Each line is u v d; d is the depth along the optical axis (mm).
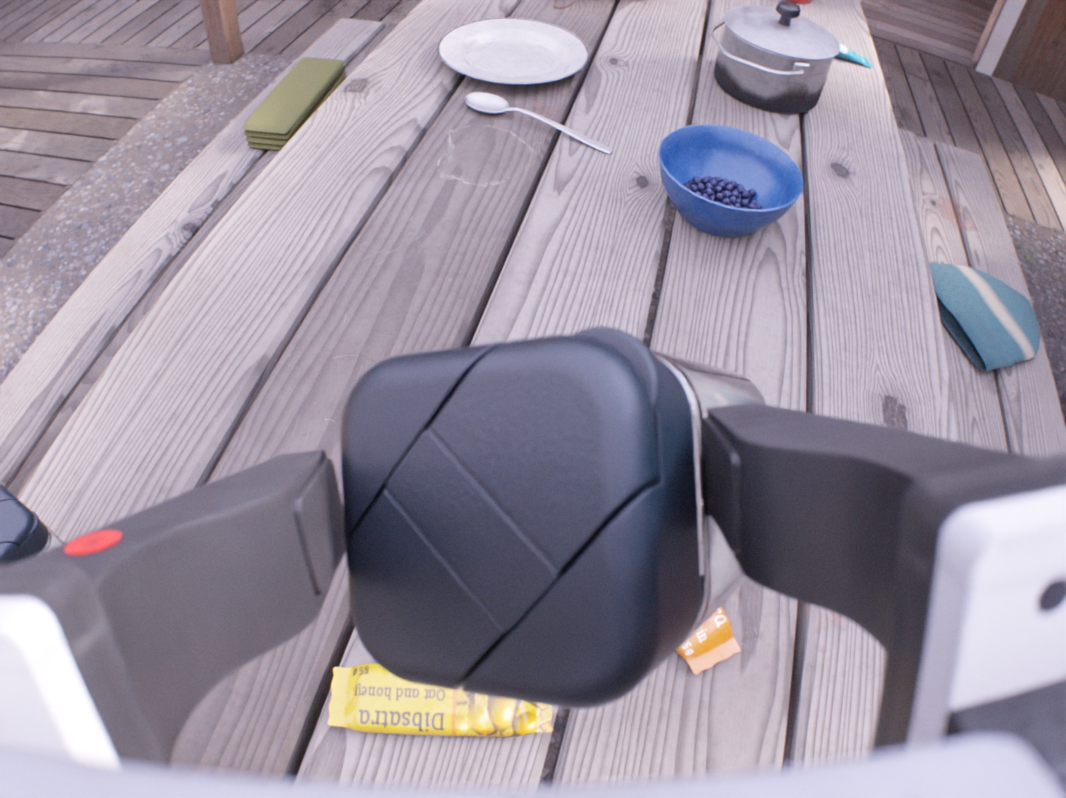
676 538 98
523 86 856
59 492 479
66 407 867
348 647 434
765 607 462
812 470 85
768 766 397
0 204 1828
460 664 99
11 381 887
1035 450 916
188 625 84
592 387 91
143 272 1028
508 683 96
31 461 813
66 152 1978
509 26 930
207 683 86
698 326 618
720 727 412
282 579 95
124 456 503
